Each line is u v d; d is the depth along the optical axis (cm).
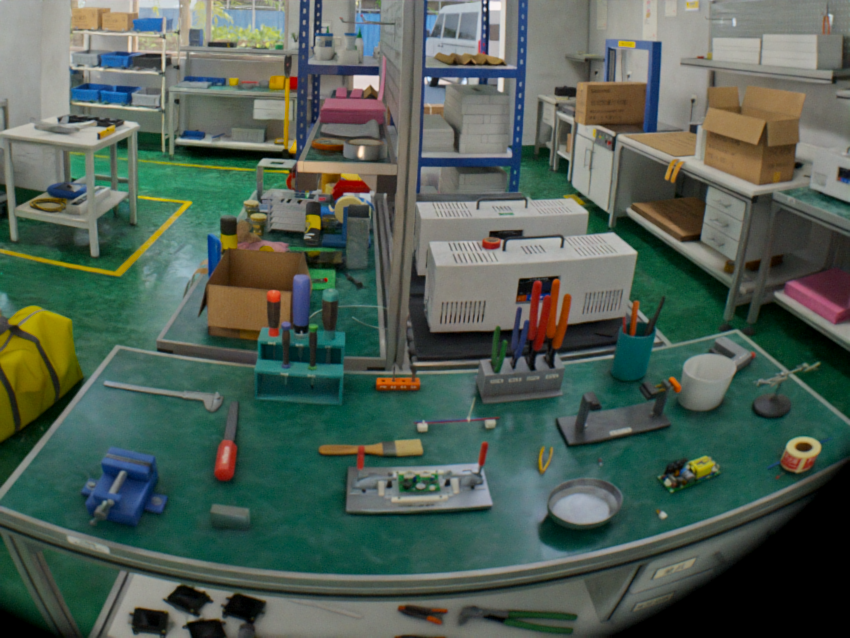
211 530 59.7
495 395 98.0
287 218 216.4
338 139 144.2
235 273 156.3
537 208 174.8
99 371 100.6
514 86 703.8
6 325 178.2
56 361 188.8
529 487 68.6
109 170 575.6
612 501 59.3
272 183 574.2
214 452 79.6
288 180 544.2
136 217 423.5
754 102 287.5
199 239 404.5
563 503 62.0
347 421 91.7
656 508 56.1
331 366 100.7
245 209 223.5
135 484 64.8
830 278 205.5
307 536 60.1
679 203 388.1
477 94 286.0
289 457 80.0
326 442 84.8
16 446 150.3
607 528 54.8
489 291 131.2
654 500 58.2
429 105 565.2
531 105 702.0
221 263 146.4
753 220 233.5
